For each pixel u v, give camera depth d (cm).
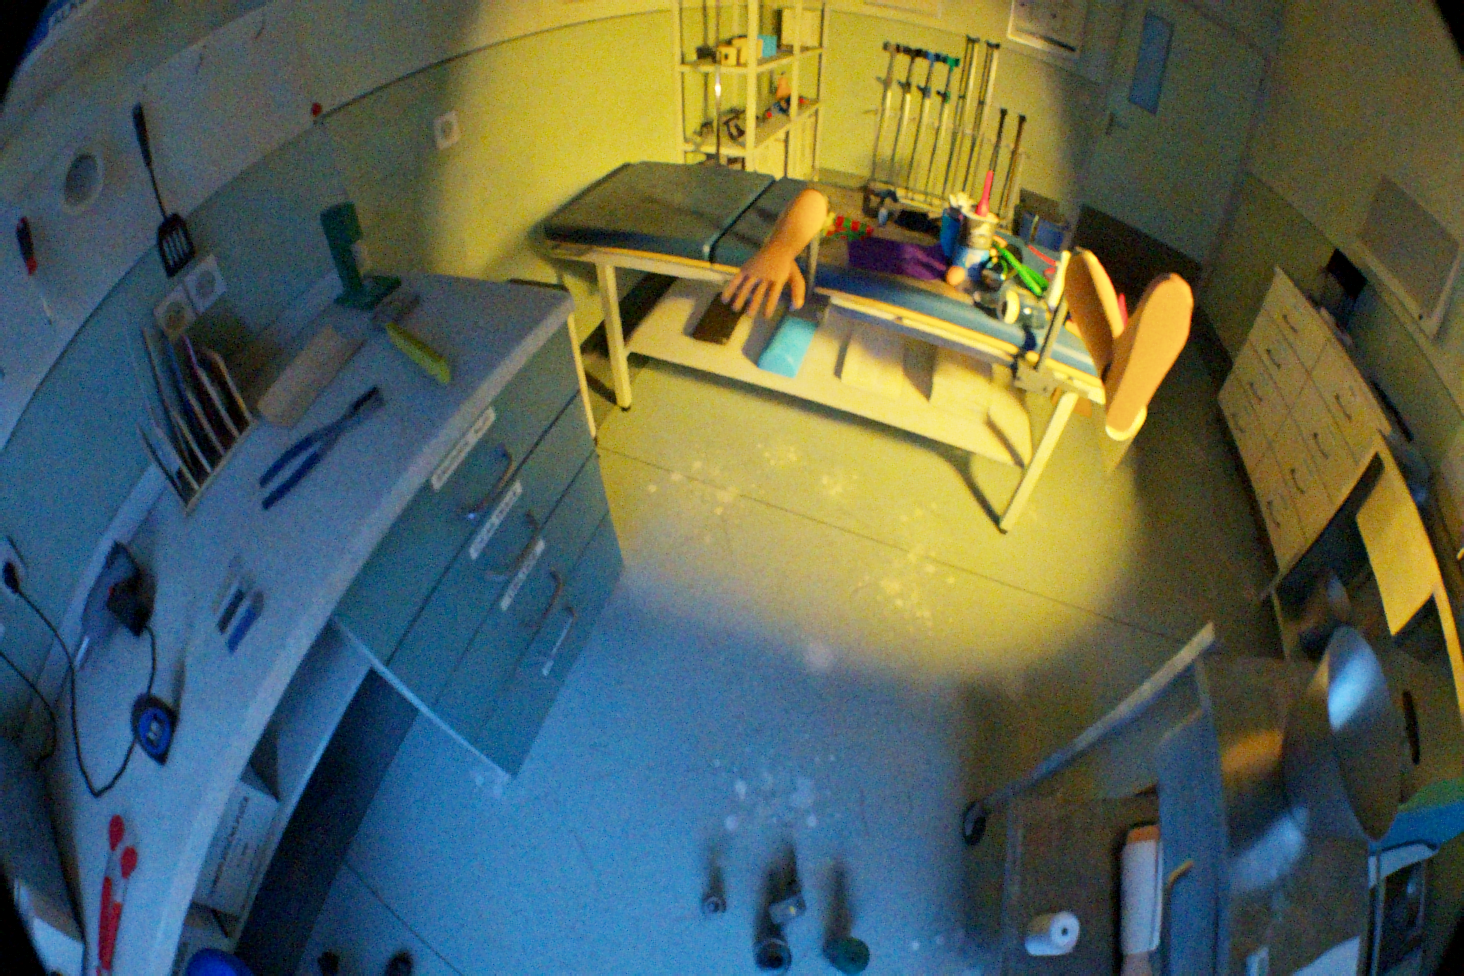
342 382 69.4
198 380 50.7
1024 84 254.2
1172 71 190.8
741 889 97.6
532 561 94.1
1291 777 28.2
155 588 41.2
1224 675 40.1
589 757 115.5
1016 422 156.3
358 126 79.8
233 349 67.0
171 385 52.9
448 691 75.0
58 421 24.9
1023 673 128.5
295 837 87.3
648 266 145.3
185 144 38.9
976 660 131.9
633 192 159.1
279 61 51.6
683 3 186.2
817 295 128.1
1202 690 40.7
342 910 79.2
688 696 126.7
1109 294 74.4
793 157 282.7
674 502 165.8
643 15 164.4
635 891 96.3
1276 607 120.3
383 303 85.3
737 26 237.2
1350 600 102.7
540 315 78.1
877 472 175.0
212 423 55.8
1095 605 140.7
